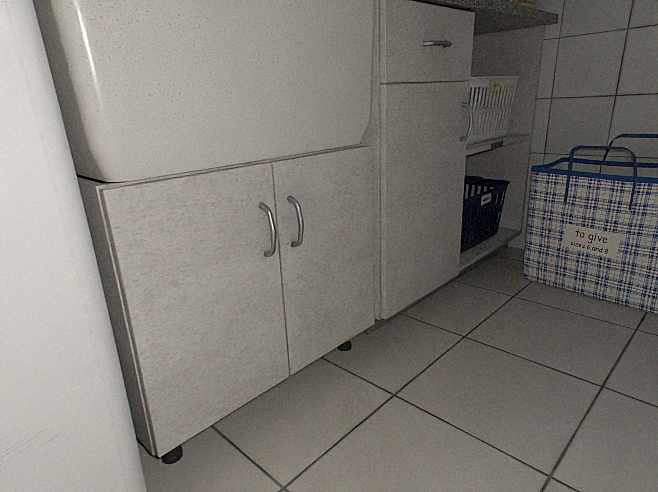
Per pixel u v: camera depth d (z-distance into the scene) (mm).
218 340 798
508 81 1546
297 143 844
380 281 1154
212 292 768
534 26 1593
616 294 1350
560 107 1622
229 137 723
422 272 1268
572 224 1387
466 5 1120
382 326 1293
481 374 1058
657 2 1375
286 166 833
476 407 950
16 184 450
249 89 729
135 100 604
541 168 1417
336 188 947
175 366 744
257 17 711
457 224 1366
